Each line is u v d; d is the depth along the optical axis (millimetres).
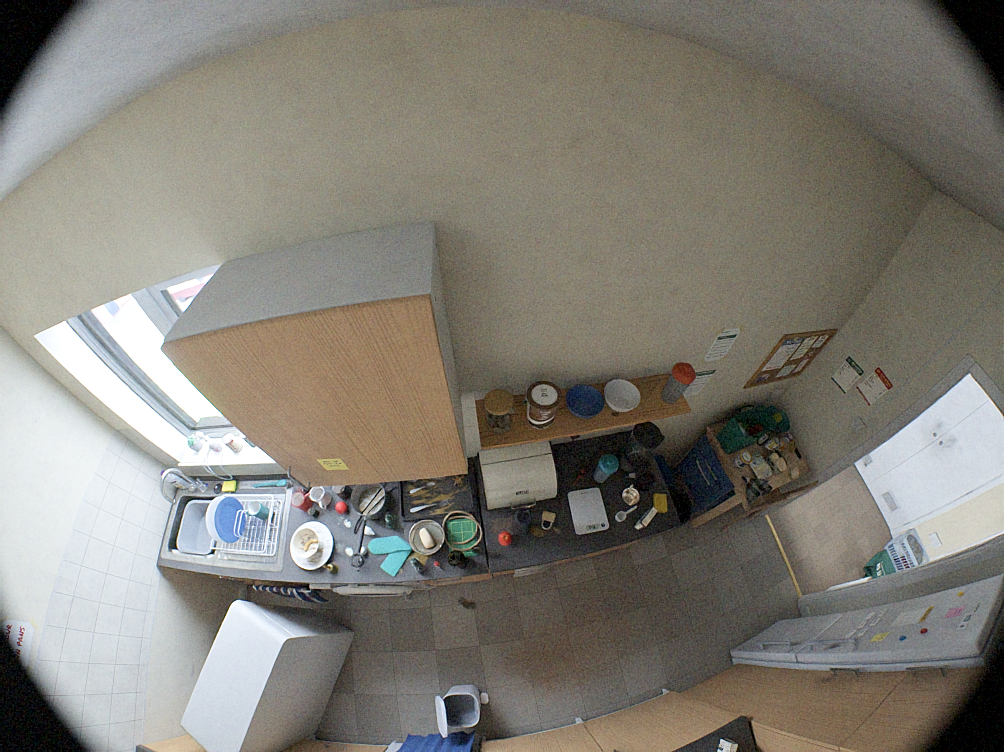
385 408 667
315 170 531
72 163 266
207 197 486
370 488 1468
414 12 347
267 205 552
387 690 1381
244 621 966
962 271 602
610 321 1038
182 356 438
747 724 672
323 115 453
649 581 1892
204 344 435
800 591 1645
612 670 1498
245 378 518
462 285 838
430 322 512
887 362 1098
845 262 965
